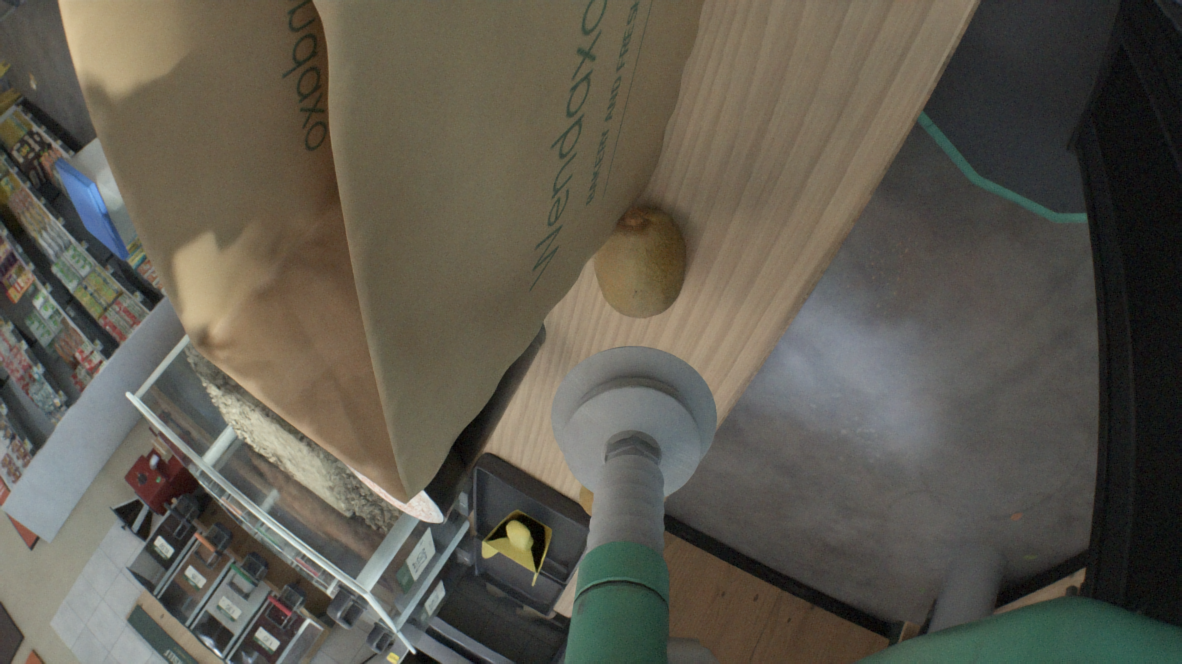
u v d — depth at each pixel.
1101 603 0.128
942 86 0.747
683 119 0.292
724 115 0.280
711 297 0.365
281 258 0.270
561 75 0.159
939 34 0.204
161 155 0.176
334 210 0.289
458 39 0.109
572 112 0.181
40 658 2.027
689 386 0.177
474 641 2.142
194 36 0.163
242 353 0.241
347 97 0.090
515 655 2.693
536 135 0.166
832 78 0.241
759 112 0.270
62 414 2.432
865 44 0.224
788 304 0.341
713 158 0.299
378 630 0.843
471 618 2.756
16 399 2.700
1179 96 0.370
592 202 0.250
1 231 2.866
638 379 0.171
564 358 0.481
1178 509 0.259
